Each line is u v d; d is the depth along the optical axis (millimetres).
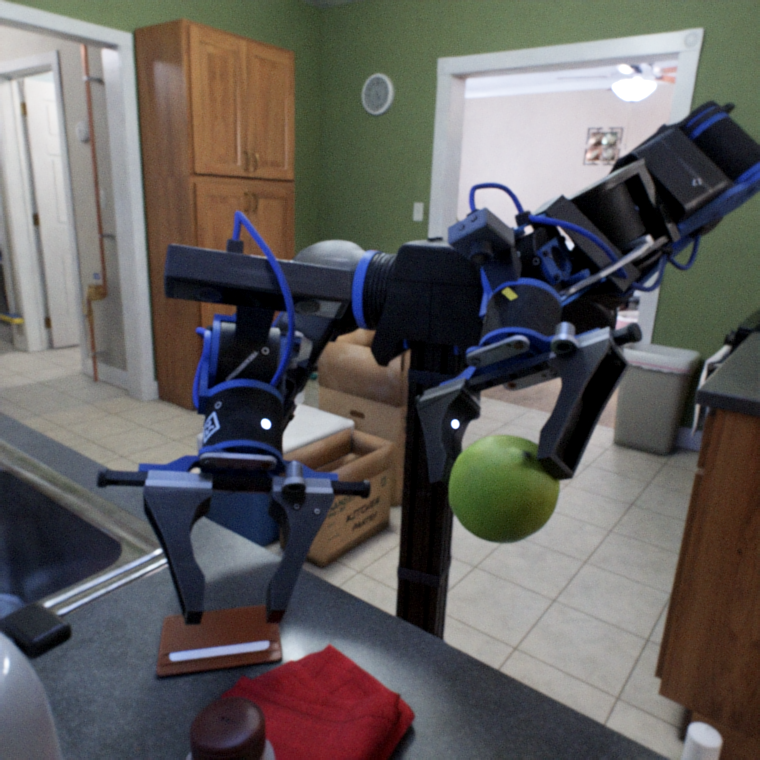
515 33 3646
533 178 8017
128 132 3464
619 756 435
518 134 8020
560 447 371
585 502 2807
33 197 4727
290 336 414
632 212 495
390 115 4274
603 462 3260
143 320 3777
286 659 512
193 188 3368
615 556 2379
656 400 3311
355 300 758
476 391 458
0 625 304
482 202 8517
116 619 552
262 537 2316
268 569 635
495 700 479
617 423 3481
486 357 439
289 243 3995
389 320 745
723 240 3214
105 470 390
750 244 3146
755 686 1425
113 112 3485
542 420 3863
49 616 309
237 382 435
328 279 429
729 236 3194
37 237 4809
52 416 3579
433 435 435
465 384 453
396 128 4266
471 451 375
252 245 3753
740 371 1524
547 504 360
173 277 396
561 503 2787
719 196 503
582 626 1972
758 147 521
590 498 2848
